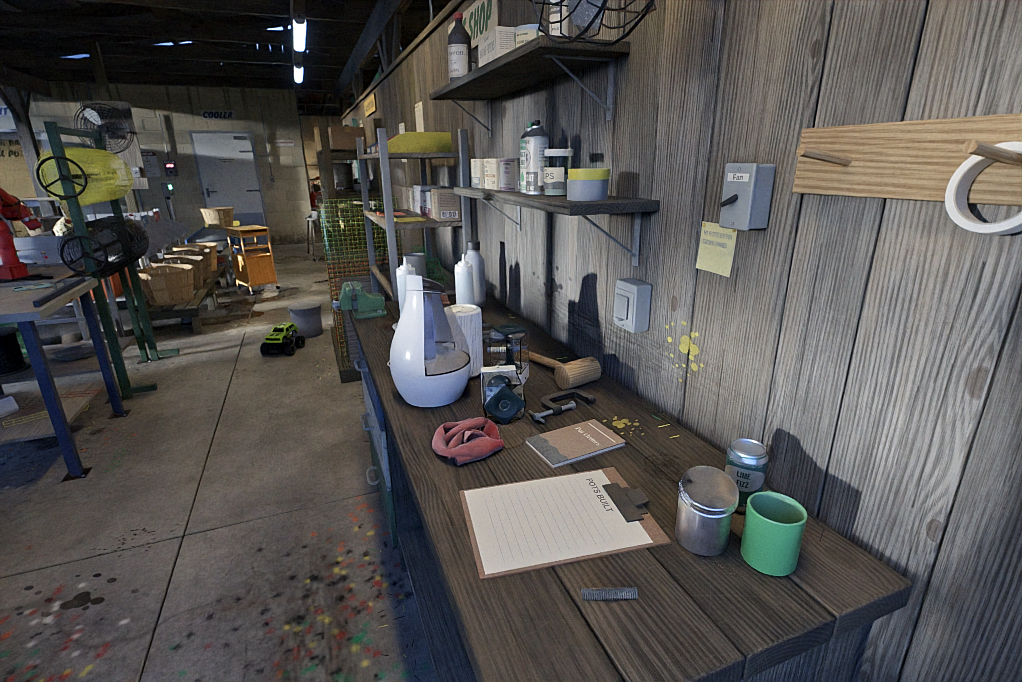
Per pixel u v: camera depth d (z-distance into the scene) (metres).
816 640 0.709
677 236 1.184
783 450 0.985
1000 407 0.657
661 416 1.271
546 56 1.260
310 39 5.922
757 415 1.034
